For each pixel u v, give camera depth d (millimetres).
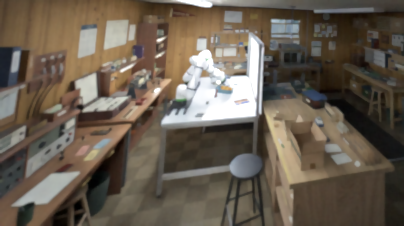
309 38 5555
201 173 2380
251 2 3169
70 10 2280
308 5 3399
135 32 3846
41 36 1951
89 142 2027
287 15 5445
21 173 1517
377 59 4858
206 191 2361
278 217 1973
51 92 2098
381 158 1742
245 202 2242
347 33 5850
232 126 3733
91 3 2610
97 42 2772
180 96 2670
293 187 1446
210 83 3674
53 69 2050
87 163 1752
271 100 2839
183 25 4801
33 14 1860
